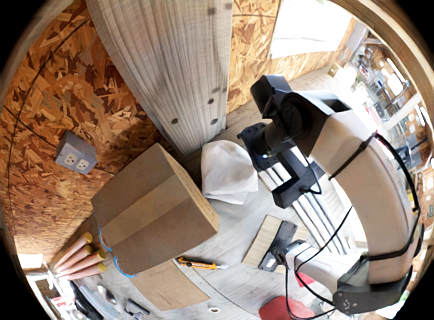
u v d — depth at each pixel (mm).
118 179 212
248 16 186
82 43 53
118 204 196
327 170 103
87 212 354
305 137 120
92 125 187
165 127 291
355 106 630
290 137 136
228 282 329
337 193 430
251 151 272
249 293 305
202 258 365
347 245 317
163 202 201
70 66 63
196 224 192
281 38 424
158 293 284
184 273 339
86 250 267
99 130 212
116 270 300
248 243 384
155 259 166
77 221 316
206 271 346
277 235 371
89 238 315
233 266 354
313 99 98
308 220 384
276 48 369
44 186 101
